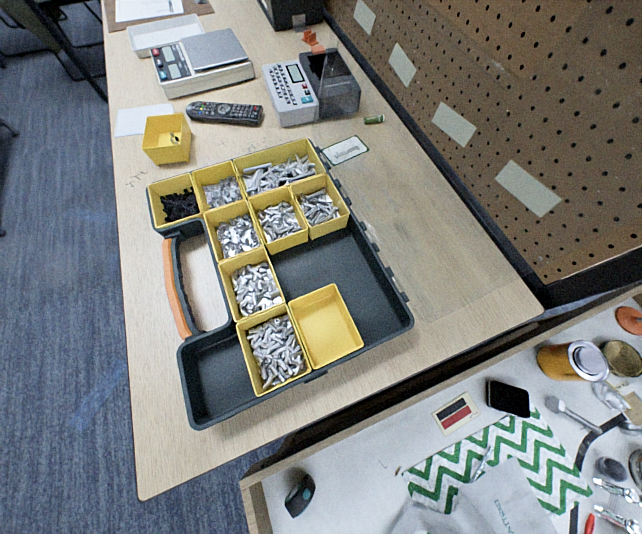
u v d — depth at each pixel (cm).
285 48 72.0
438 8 42.9
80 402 113.4
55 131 184.0
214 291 42.0
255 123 57.5
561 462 63.8
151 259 44.2
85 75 179.5
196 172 46.0
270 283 39.9
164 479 31.8
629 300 82.3
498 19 35.0
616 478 59.9
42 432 108.6
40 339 124.3
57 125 186.6
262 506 57.2
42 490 100.7
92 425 109.9
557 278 39.3
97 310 130.6
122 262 43.9
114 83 64.4
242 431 34.0
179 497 100.4
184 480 31.7
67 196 160.2
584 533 58.4
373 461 63.7
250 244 43.4
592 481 62.7
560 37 29.6
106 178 166.6
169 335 39.0
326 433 62.4
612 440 66.3
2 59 219.5
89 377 117.6
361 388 36.3
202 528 96.7
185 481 31.7
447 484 61.7
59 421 110.3
